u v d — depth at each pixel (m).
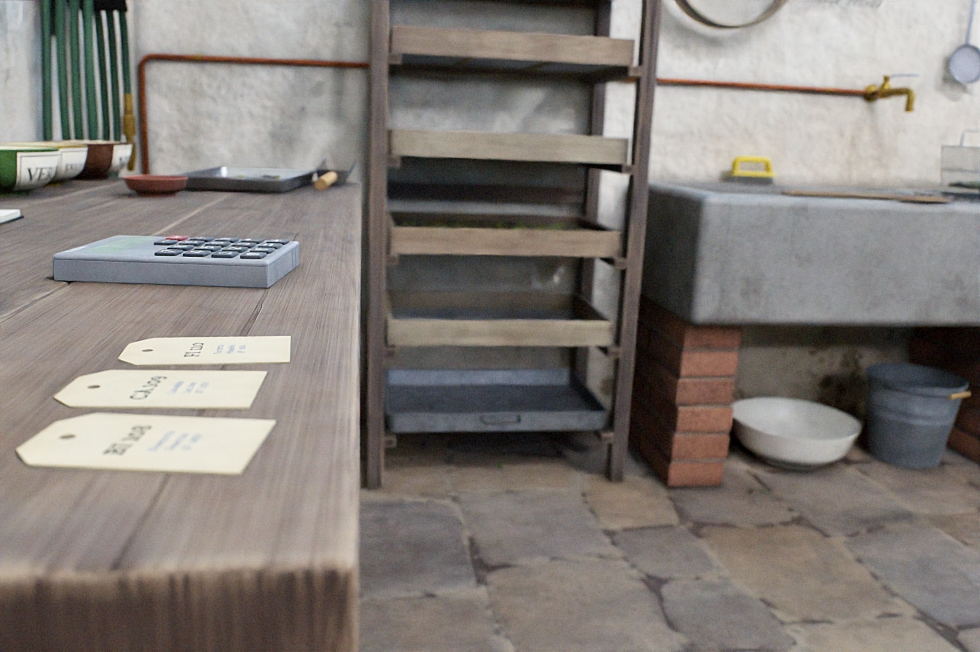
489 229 2.107
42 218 0.909
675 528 2.040
